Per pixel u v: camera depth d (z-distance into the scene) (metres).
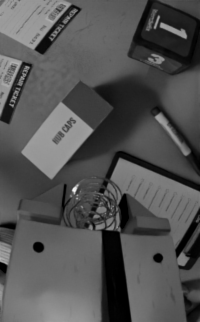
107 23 0.300
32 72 0.319
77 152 0.341
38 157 0.252
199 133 0.328
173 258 0.119
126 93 0.322
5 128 0.337
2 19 0.298
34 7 0.294
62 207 0.136
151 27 0.227
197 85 0.314
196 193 0.342
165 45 0.231
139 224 0.138
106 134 0.334
